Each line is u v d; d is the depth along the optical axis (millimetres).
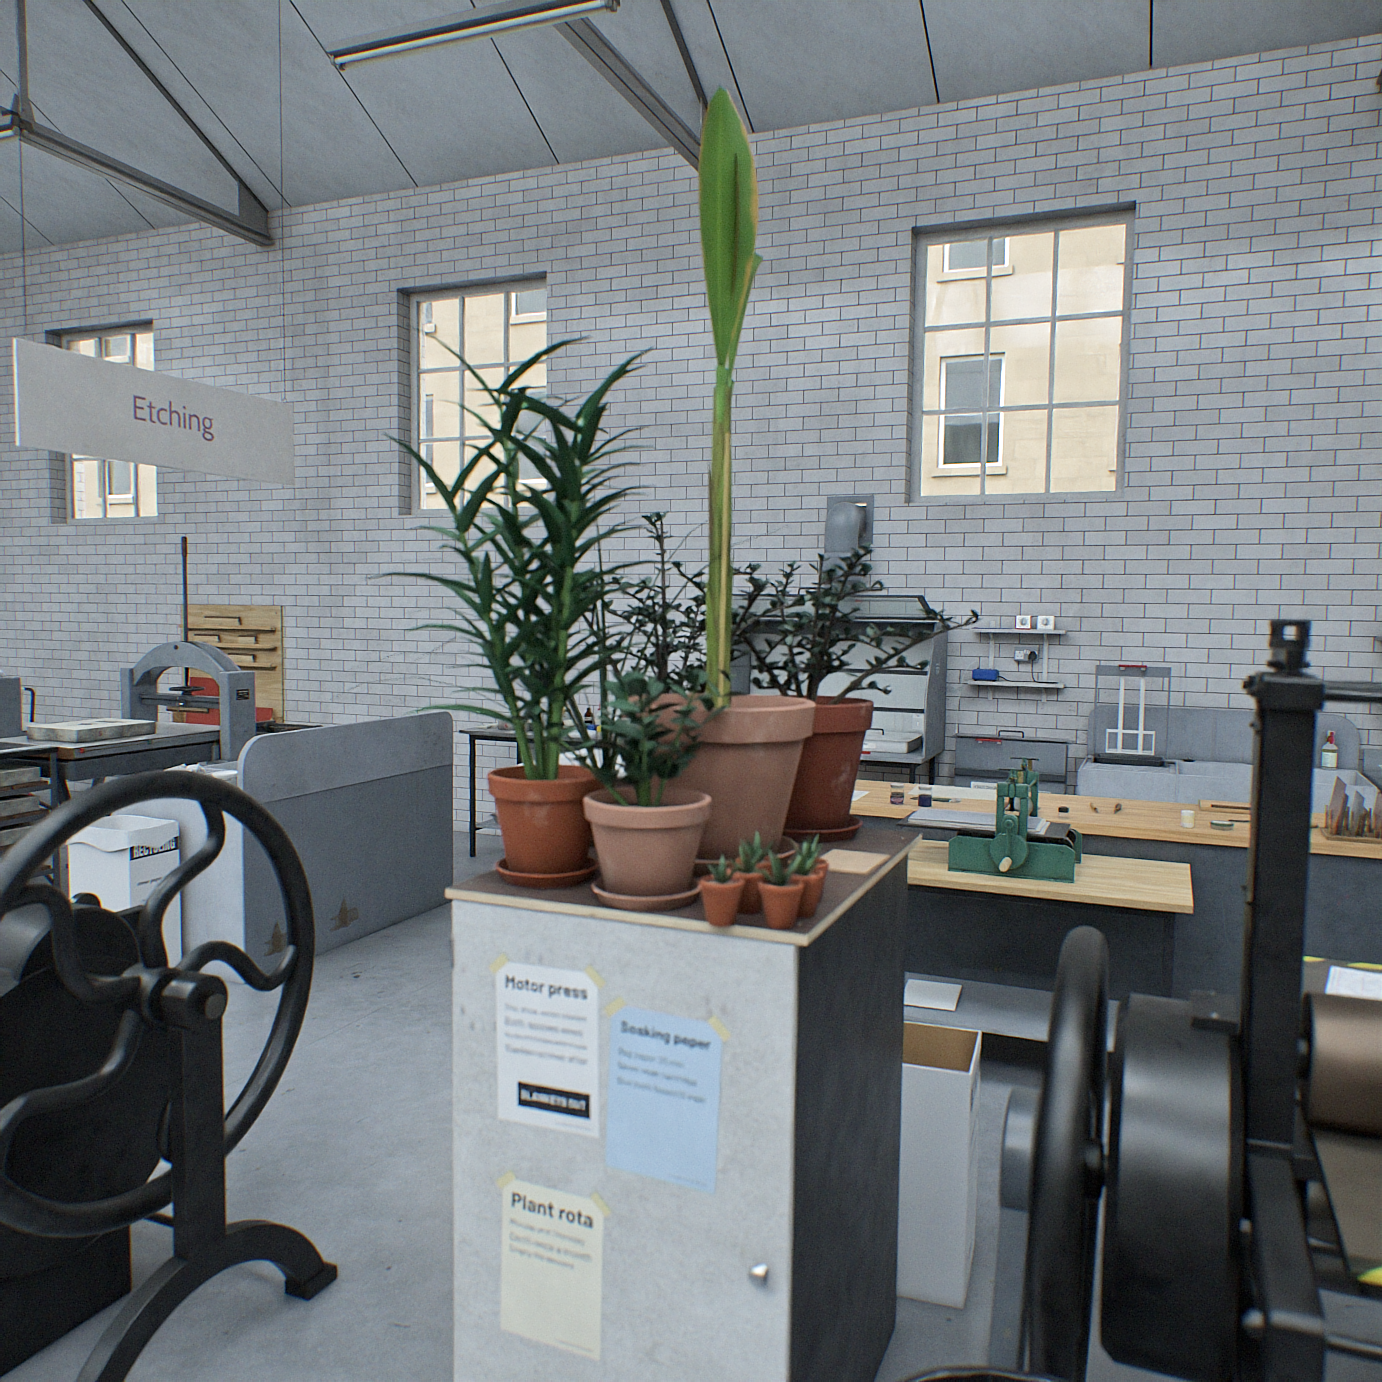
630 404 7764
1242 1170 1815
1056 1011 1822
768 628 7453
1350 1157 1712
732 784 2159
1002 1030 3989
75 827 2270
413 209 8346
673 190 7541
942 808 4694
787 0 6423
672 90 7121
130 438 3324
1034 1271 1666
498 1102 2070
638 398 7738
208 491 9293
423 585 8525
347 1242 3032
